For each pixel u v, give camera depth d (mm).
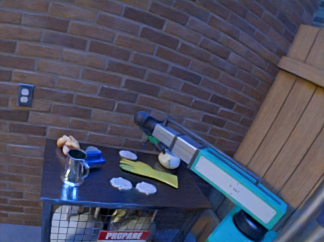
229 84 1194
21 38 784
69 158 847
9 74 866
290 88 1123
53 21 780
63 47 869
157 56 1004
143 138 1290
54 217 1212
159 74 1067
